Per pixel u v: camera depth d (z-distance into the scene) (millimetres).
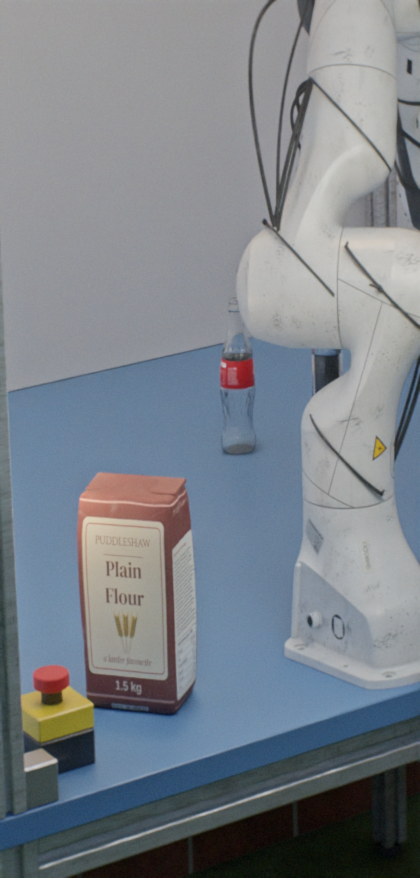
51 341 4162
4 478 2665
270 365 4201
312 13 3158
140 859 4536
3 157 4067
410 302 2987
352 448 3033
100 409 4028
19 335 4130
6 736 2723
